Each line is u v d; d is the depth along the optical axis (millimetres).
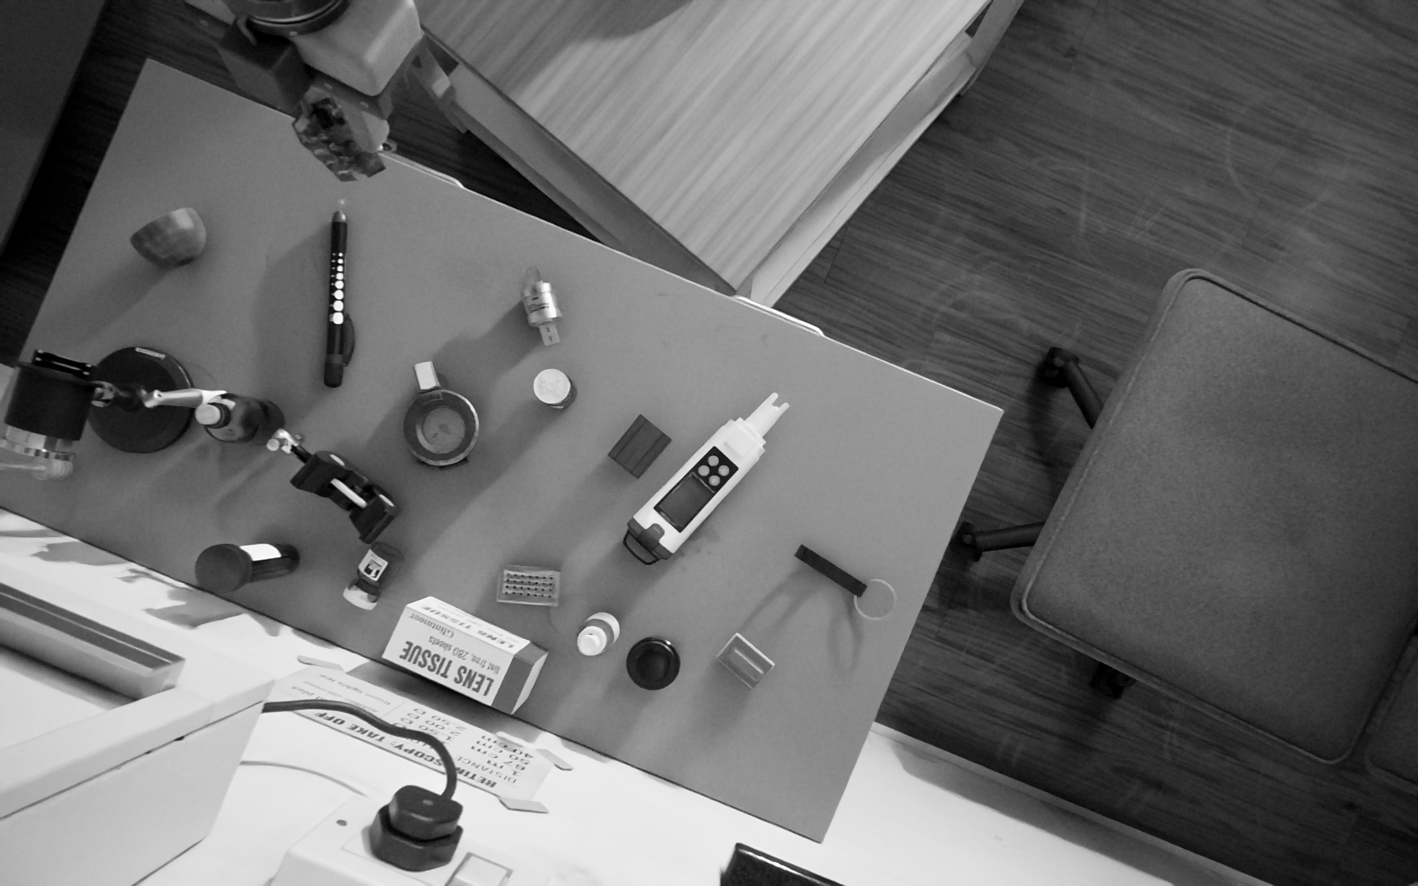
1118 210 1723
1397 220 1725
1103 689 1672
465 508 915
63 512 913
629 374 917
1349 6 1727
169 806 449
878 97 1095
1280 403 1260
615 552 916
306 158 916
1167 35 1725
